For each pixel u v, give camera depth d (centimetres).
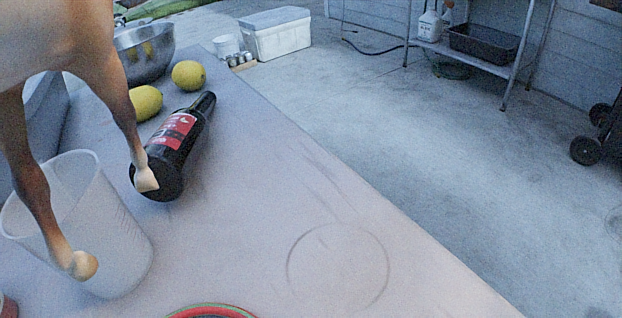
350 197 28.3
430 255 22.3
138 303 20.8
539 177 117.5
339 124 165.8
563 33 145.0
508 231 99.0
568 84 155.7
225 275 22.7
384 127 159.6
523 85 186.2
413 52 243.7
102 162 37.0
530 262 87.3
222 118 42.4
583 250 85.4
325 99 189.7
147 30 62.7
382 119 165.8
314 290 21.2
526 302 76.8
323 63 237.9
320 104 185.3
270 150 35.3
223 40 263.9
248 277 22.5
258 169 32.8
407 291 20.2
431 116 164.0
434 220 108.5
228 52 251.5
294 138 36.7
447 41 197.4
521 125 149.5
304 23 252.9
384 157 140.3
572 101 157.0
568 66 150.8
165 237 26.2
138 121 43.2
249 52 243.1
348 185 29.6
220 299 21.1
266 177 31.6
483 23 192.3
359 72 218.1
